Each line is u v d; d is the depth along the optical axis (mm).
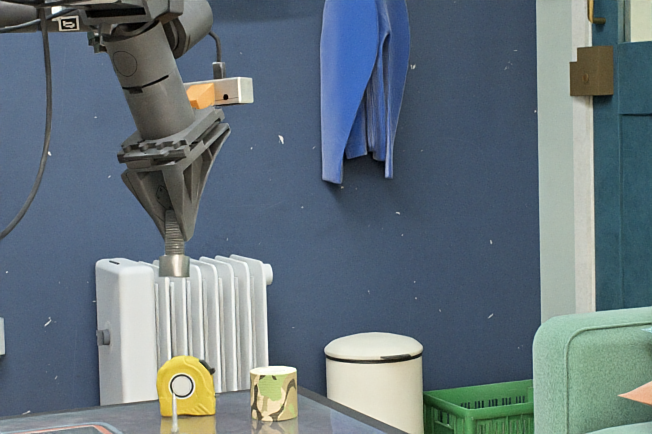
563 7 3948
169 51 1397
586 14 3839
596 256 3869
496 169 4050
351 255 3889
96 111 3595
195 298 3445
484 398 4022
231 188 3745
